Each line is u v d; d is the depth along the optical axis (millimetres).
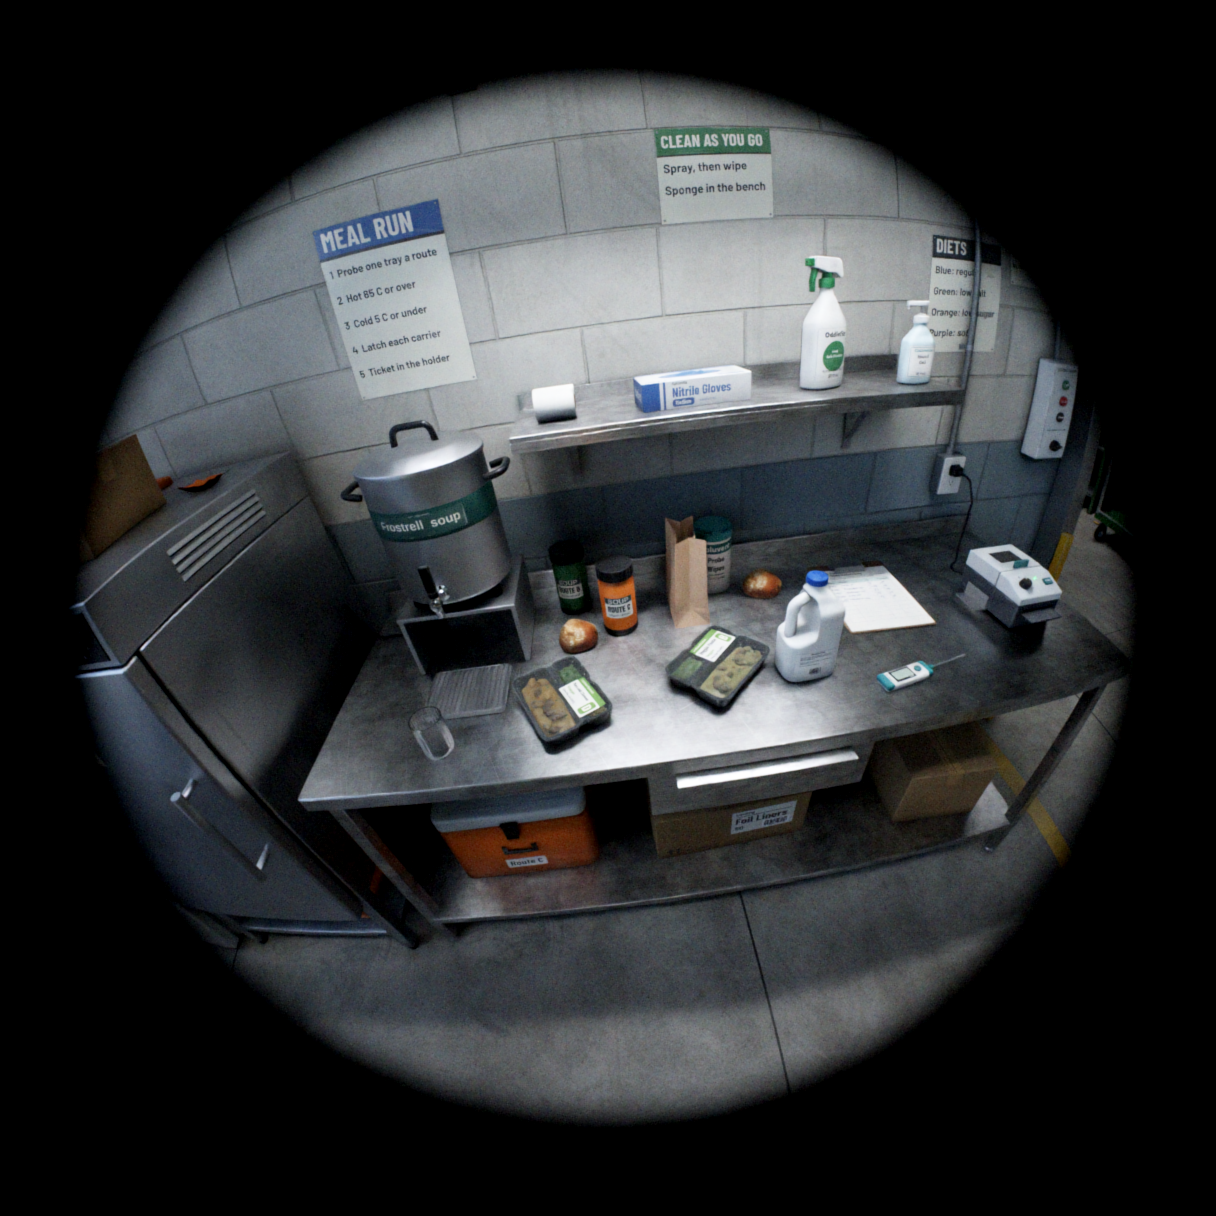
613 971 1299
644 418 936
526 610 1203
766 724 918
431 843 1718
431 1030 1185
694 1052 1092
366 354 1062
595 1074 1069
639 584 1403
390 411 1143
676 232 970
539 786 893
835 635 932
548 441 942
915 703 905
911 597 1182
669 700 1002
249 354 1029
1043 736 1715
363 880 1173
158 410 1065
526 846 1305
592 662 1134
